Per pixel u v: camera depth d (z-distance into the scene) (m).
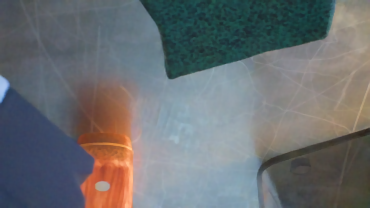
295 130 0.383
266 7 0.295
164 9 0.293
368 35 0.344
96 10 0.324
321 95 0.367
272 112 0.373
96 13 0.325
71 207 0.063
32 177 0.061
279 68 0.354
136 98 0.360
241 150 0.390
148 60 0.345
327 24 0.301
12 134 0.063
